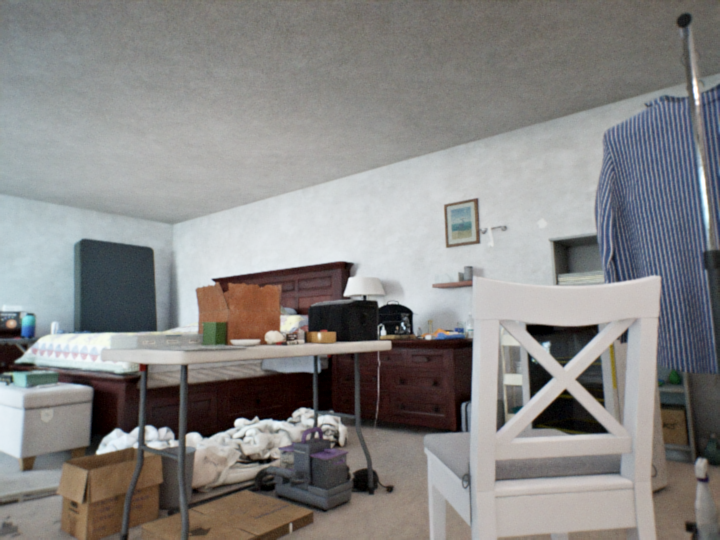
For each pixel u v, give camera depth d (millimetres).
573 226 3598
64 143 4078
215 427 3493
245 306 2078
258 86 3187
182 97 3318
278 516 1938
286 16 2484
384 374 3810
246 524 1863
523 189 3866
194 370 3511
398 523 1962
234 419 3632
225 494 2298
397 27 2590
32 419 2838
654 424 2328
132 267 6389
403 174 4624
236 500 2131
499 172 4009
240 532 1790
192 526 1853
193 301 6660
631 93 3370
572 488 1052
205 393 3458
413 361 3664
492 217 4010
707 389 3003
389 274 4615
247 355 1727
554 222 3688
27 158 4408
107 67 2930
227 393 3605
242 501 2118
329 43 2724
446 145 4267
